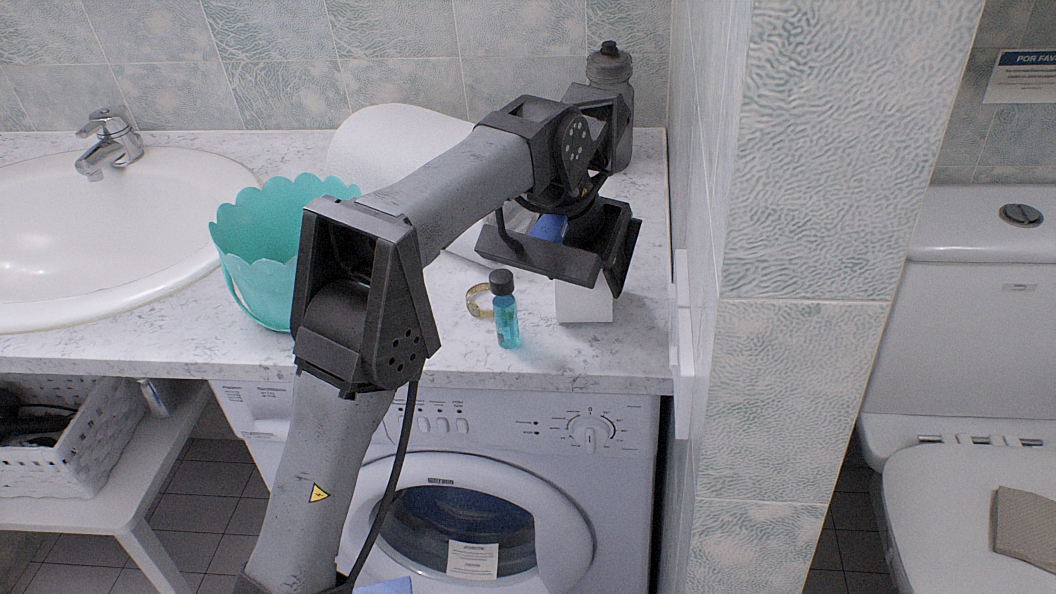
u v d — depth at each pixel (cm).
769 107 38.2
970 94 120.6
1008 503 120.6
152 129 140.6
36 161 132.8
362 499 113.6
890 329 129.6
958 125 124.1
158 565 140.6
